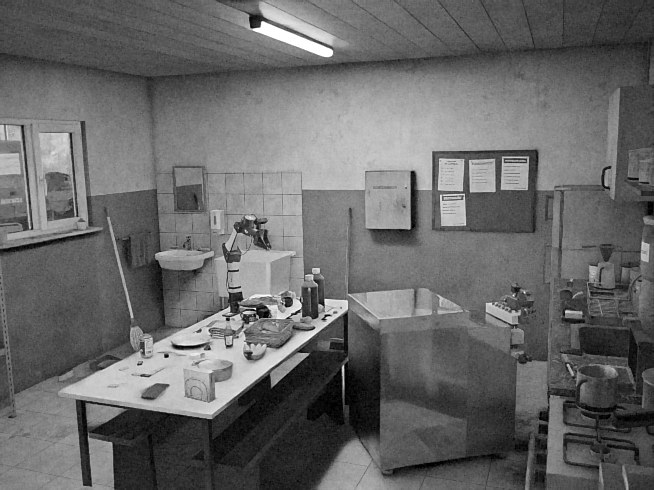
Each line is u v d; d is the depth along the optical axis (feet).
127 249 19.740
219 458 9.312
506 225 17.146
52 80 16.587
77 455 12.524
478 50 16.173
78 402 9.441
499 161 16.952
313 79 18.481
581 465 6.112
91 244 18.203
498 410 11.739
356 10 11.180
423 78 17.368
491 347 11.504
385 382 11.093
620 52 15.595
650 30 13.785
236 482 9.676
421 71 17.357
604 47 15.701
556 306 11.988
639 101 10.995
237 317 13.286
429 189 17.784
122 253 19.520
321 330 12.306
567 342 9.802
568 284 13.593
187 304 21.230
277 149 19.226
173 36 13.336
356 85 18.058
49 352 16.832
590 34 14.136
